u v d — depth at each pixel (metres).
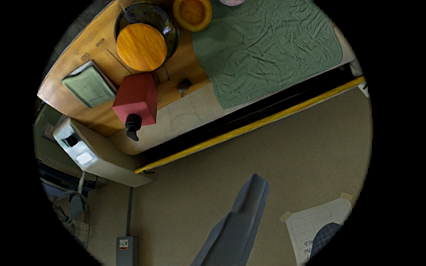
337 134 0.542
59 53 1.015
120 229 0.783
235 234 0.056
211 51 0.370
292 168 0.565
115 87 0.406
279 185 0.556
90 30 0.282
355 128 0.513
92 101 0.412
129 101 0.315
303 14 0.311
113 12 0.266
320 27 0.337
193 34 0.331
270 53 0.387
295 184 0.531
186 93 0.463
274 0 0.286
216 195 0.651
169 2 0.273
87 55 0.323
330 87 0.440
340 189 0.447
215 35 0.339
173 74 0.406
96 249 0.777
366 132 0.480
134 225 0.757
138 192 0.868
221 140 0.505
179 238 0.618
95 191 1.077
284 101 0.539
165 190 0.788
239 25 0.327
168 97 0.465
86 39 0.294
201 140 0.581
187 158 0.834
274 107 0.540
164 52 0.243
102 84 0.378
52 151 0.777
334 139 0.539
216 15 0.303
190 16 0.261
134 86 0.350
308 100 0.421
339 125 0.553
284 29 0.342
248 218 0.063
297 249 0.417
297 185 0.526
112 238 0.773
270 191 0.560
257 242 0.487
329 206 0.439
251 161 0.659
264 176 0.601
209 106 0.472
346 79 0.431
